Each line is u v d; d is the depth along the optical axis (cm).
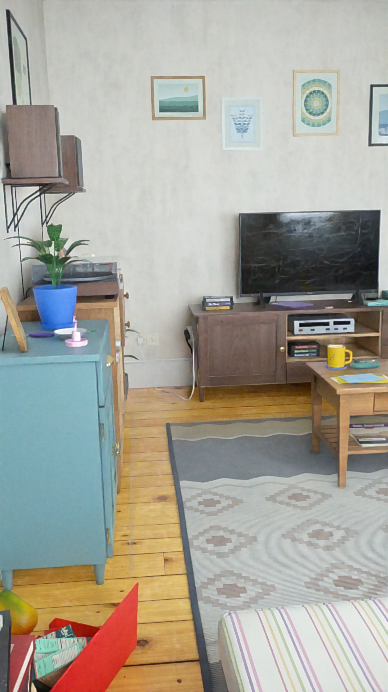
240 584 208.9
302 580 210.2
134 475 299.1
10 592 188.9
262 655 113.6
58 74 405.8
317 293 422.8
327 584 207.6
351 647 115.1
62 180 252.1
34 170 254.0
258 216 409.6
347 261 420.2
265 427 359.1
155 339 443.8
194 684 165.9
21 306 257.9
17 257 277.7
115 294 268.6
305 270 419.0
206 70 412.8
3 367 193.3
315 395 312.6
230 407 399.1
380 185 436.7
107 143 416.5
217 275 439.4
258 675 108.9
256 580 210.9
